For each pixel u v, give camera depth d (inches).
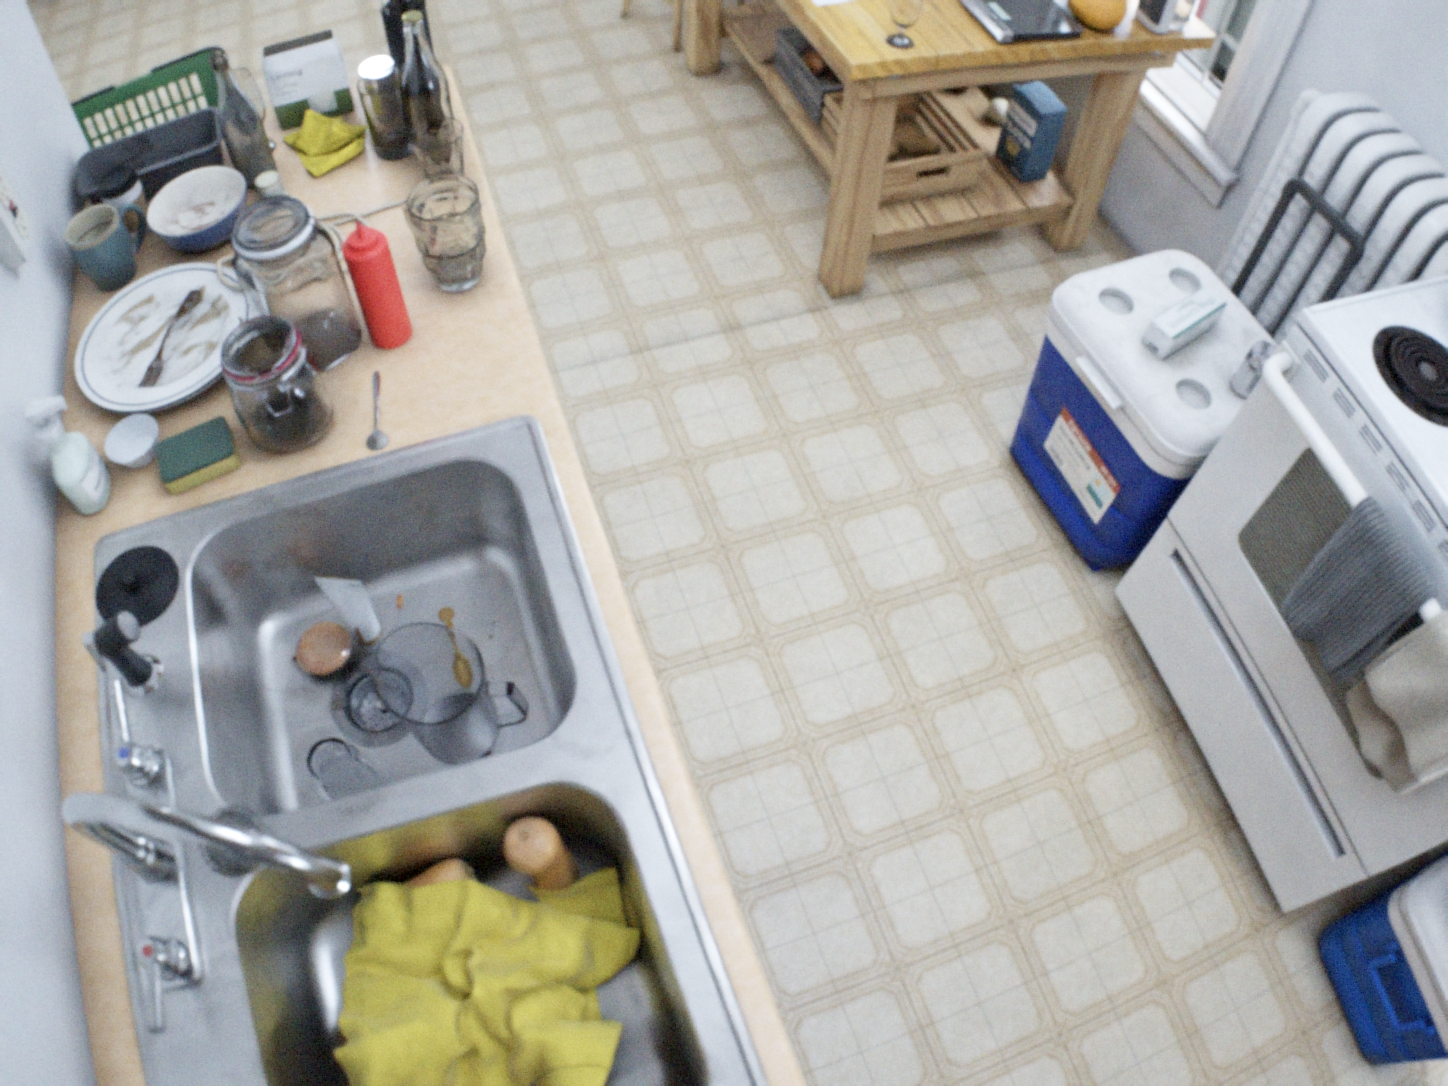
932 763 75.15
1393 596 46.13
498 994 35.69
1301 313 51.28
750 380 94.47
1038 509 87.65
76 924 33.07
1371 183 61.17
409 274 51.23
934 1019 64.94
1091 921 68.53
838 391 94.05
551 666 46.81
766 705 77.46
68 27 134.90
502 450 45.15
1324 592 51.12
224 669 42.43
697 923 34.46
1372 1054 60.05
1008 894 69.73
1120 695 78.26
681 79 121.07
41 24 136.46
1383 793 52.82
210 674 40.52
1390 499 48.10
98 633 35.26
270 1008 33.91
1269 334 77.55
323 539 45.98
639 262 102.62
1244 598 62.97
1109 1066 62.75
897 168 93.04
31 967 28.92
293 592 48.07
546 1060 34.80
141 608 40.16
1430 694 44.52
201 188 53.10
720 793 73.67
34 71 48.26
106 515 42.95
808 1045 64.00
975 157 95.07
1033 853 71.38
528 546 45.70
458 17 129.79
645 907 36.41
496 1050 36.52
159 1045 30.91
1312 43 71.67
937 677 78.95
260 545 44.72
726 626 80.97
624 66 122.56
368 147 57.22
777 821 72.61
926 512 87.16
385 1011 36.23
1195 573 68.08
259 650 47.01
